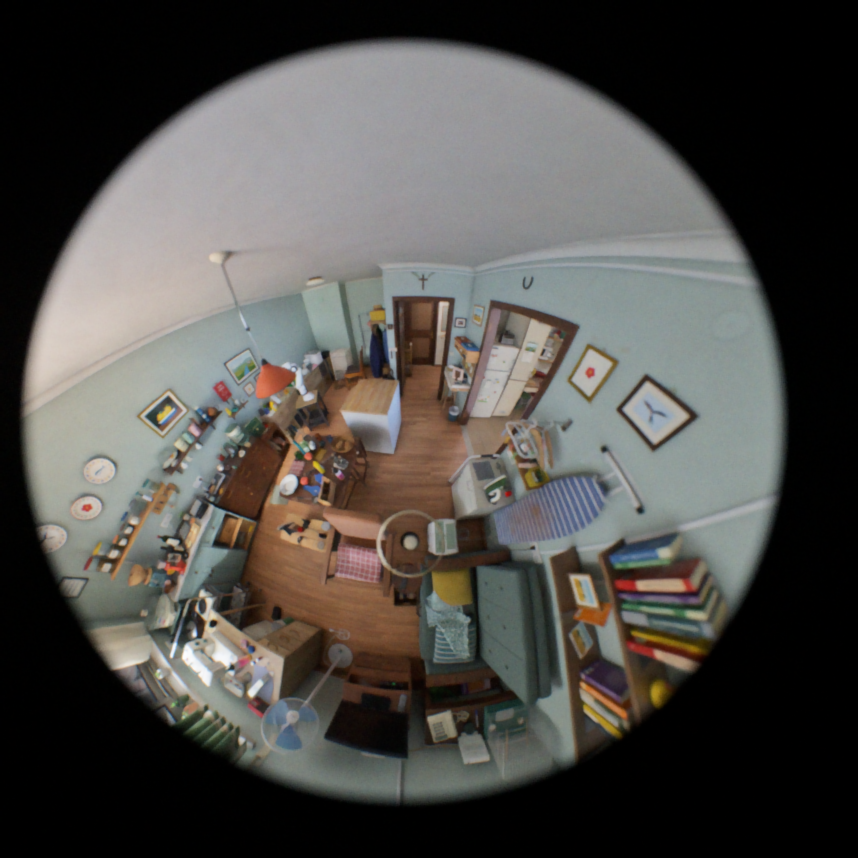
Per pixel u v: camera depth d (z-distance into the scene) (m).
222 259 0.271
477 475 1.260
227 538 0.972
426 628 0.660
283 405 2.292
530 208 0.203
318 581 1.135
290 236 0.404
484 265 1.219
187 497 0.767
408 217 0.438
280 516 1.638
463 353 2.087
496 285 1.169
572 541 0.454
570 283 0.427
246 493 1.402
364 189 0.219
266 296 1.704
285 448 2.508
